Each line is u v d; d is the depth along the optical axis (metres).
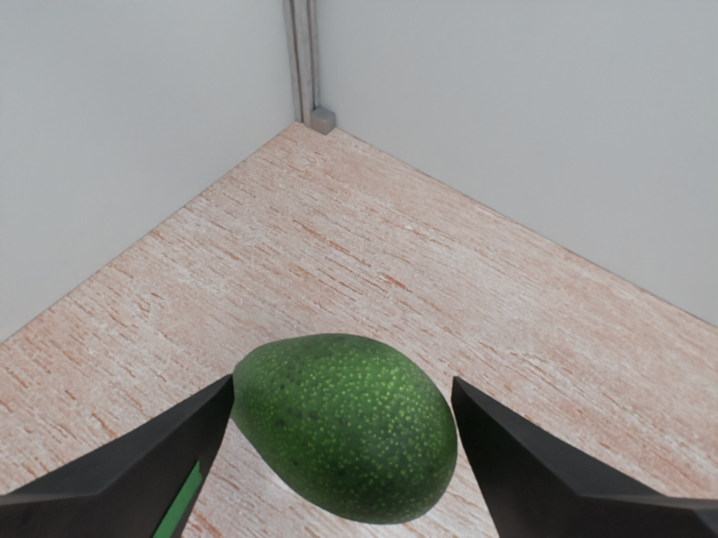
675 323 0.414
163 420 0.088
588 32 0.299
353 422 0.096
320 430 0.097
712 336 0.408
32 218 0.332
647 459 0.341
